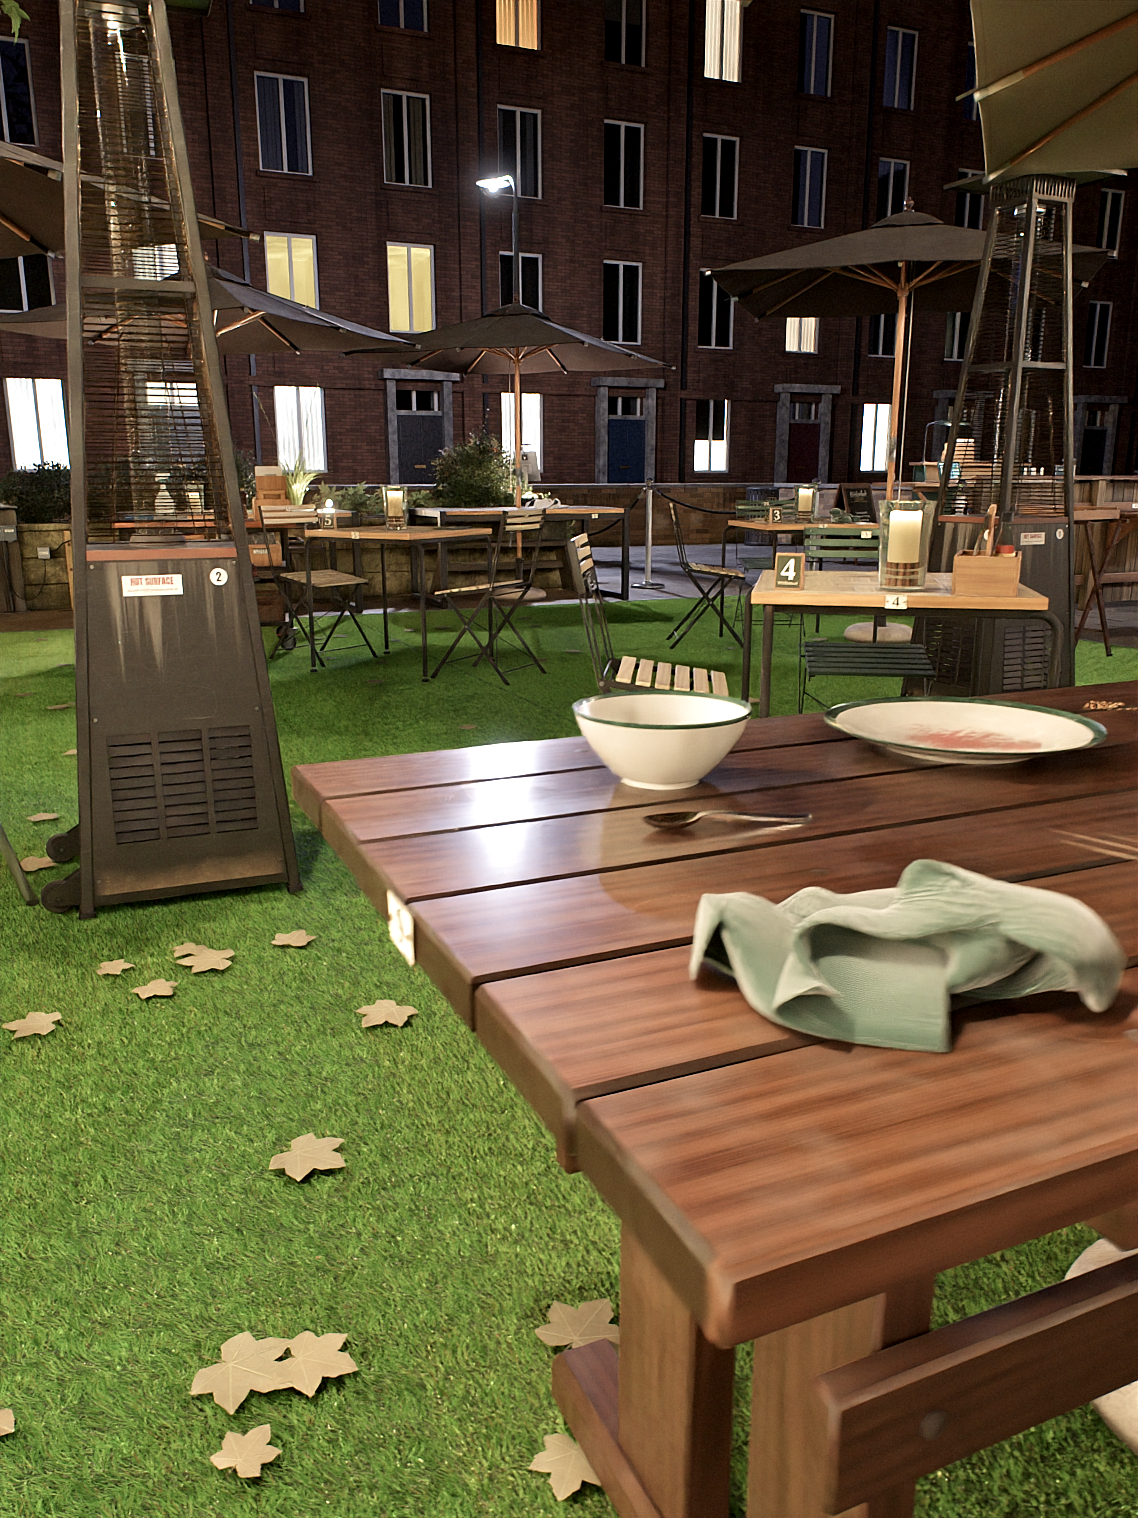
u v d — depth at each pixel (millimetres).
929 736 1168
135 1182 1711
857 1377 720
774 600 2848
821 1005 570
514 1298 1483
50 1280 1513
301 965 2488
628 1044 554
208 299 2615
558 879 785
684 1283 422
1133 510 8779
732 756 1117
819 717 1295
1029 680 4683
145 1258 1559
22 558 8723
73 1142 1819
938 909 592
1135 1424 1220
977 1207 441
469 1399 1316
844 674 3469
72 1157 1778
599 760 1101
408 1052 2114
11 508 8503
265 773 2833
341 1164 1745
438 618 8356
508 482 10236
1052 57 3070
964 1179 448
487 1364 1373
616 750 973
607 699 1075
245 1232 1598
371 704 5274
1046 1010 589
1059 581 4678
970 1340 751
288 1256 1554
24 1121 1876
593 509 9279
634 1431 1128
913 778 1035
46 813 3545
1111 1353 807
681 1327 1008
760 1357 886
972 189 4594
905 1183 445
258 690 2795
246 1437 1249
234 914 2772
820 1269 413
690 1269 417
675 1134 478
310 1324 1433
